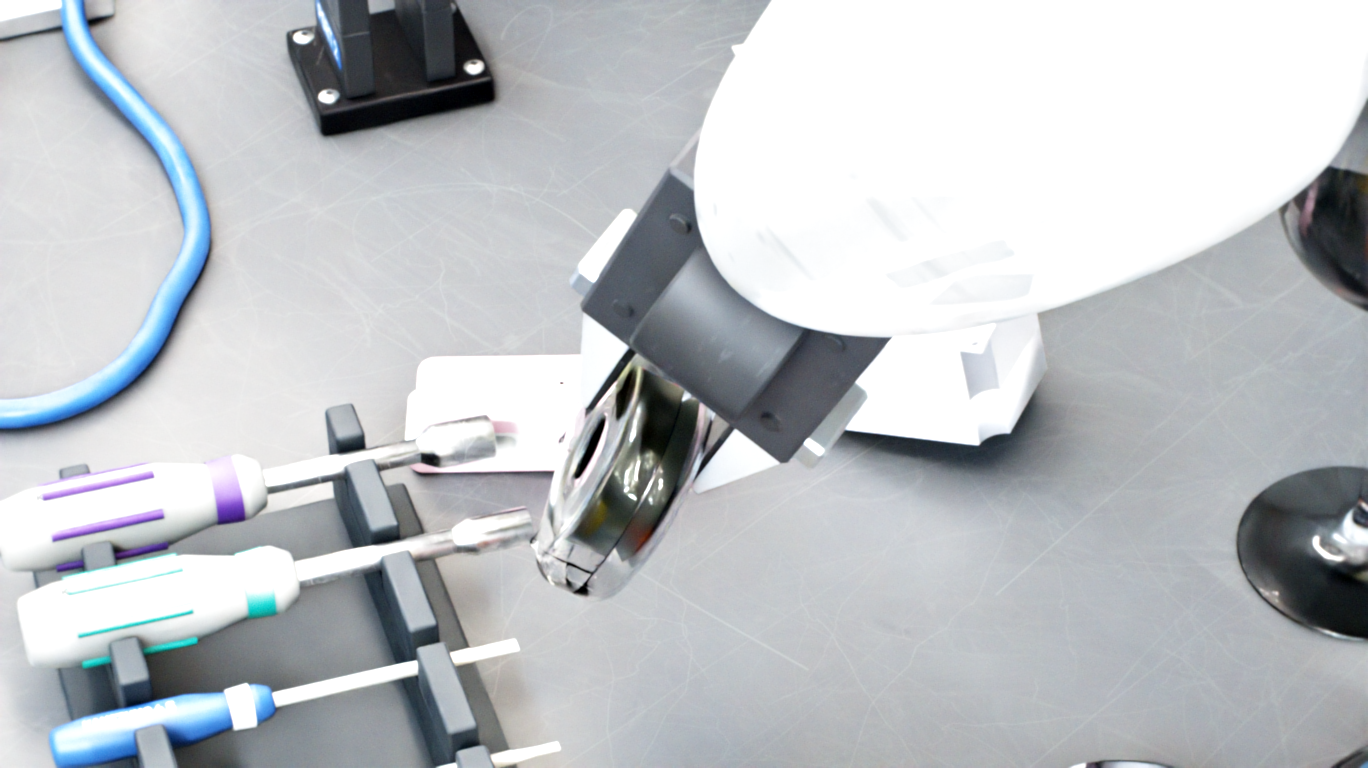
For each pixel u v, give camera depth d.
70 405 1.160
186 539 1.112
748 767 1.043
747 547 1.114
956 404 1.115
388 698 1.059
